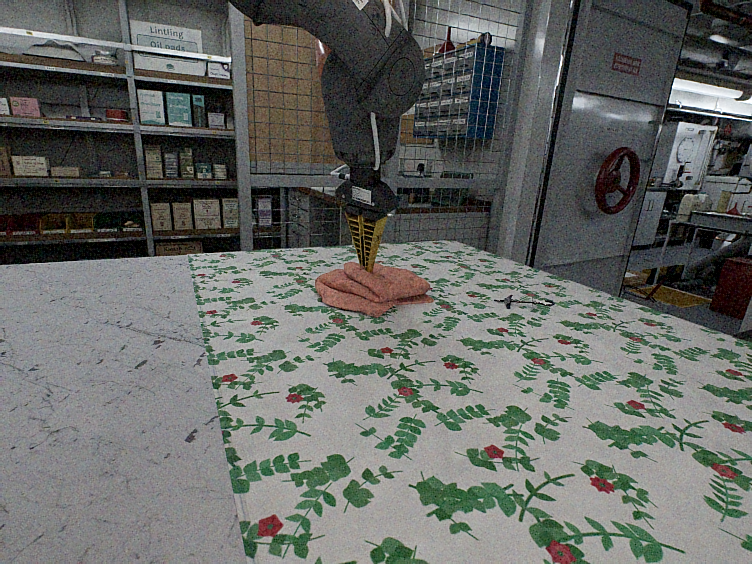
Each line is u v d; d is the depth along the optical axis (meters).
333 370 0.492
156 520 0.288
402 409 0.424
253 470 0.335
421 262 1.001
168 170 3.009
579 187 2.116
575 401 0.453
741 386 0.502
